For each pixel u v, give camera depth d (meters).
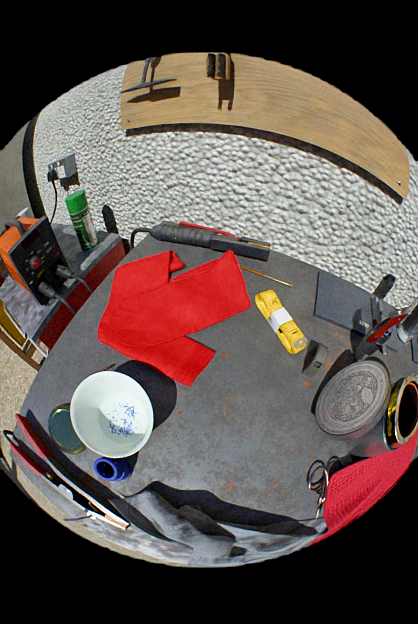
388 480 0.093
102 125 0.346
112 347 0.263
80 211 0.486
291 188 0.364
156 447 0.200
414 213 0.207
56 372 0.242
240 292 0.313
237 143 0.329
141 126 0.329
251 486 0.171
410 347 0.262
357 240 0.368
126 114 0.298
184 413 0.226
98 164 0.475
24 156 0.447
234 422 0.220
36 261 0.385
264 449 0.199
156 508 0.130
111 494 0.152
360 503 0.086
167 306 0.305
